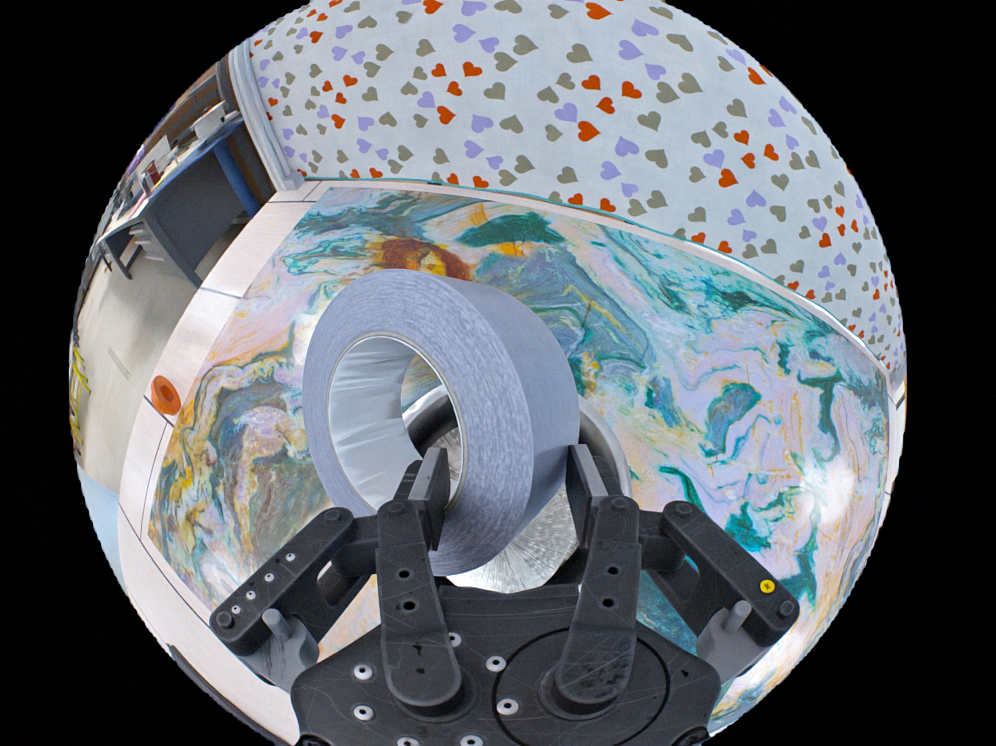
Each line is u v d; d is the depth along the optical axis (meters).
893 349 0.258
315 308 0.390
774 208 0.294
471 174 0.444
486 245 0.416
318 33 0.224
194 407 0.344
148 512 0.281
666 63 0.203
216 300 0.417
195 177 0.996
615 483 0.111
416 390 0.340
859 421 0.285
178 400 0.344
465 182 0.460
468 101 0.335
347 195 0.487
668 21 0.135
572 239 0.416
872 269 0.215
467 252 0.412
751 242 0.361
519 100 0.321
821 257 0.295
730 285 0.382
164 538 0.268
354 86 0.332
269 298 0.405
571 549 0.251
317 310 0.389
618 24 0.178
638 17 0.154
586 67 0.251
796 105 0.116
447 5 0.196
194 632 0.216
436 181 0.480
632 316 0.365
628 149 0.335
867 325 0.304
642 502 0.285
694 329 0.356
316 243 0.442
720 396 0.321
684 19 0.110
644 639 0.050
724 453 0.296
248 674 0.205
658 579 0.086
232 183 0.919
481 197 0.460
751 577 0.056
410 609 0.060
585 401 0.246
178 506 0.289
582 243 0.413
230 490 0.300
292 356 0.364
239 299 0.412
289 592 0.063
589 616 0.053
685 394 0.324
